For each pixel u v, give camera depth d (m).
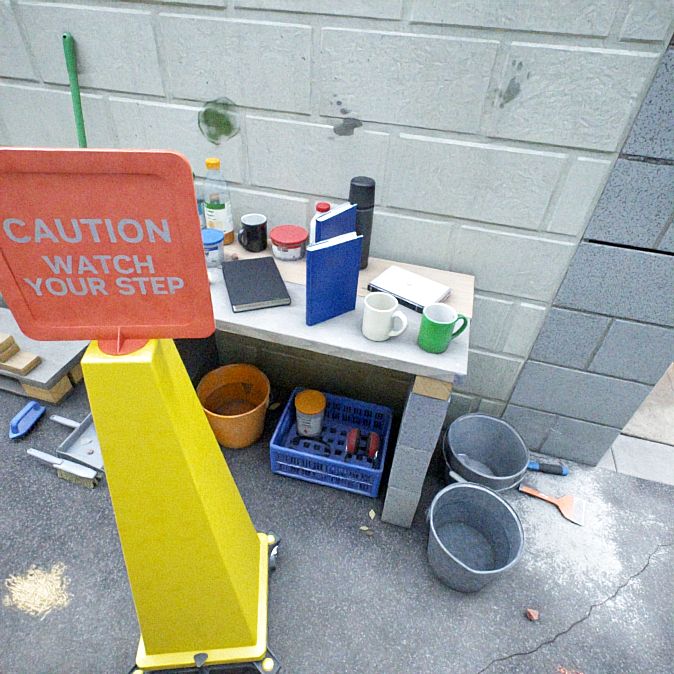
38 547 1.404
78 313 0.583
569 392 1.548
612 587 1.391
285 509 1.540
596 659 1.241
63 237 0.514
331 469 1.540
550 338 1.439
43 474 1.599
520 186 1.183
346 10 1.054
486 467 1.701
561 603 1.348
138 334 0.610
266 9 1.099
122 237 0.520
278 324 1.124
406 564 1.416
